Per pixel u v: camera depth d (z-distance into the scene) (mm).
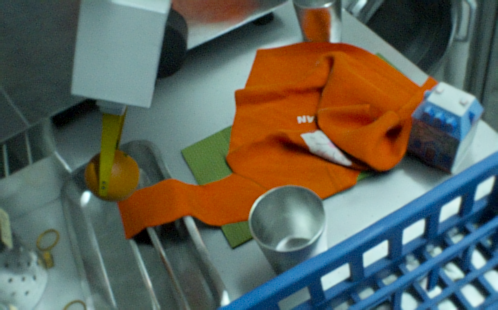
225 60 746
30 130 635
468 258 421
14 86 640
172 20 381
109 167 417
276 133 577
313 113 623
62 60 648
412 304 445
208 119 668
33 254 538
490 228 399
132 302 507
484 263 454
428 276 415
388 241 429
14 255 497
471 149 543
